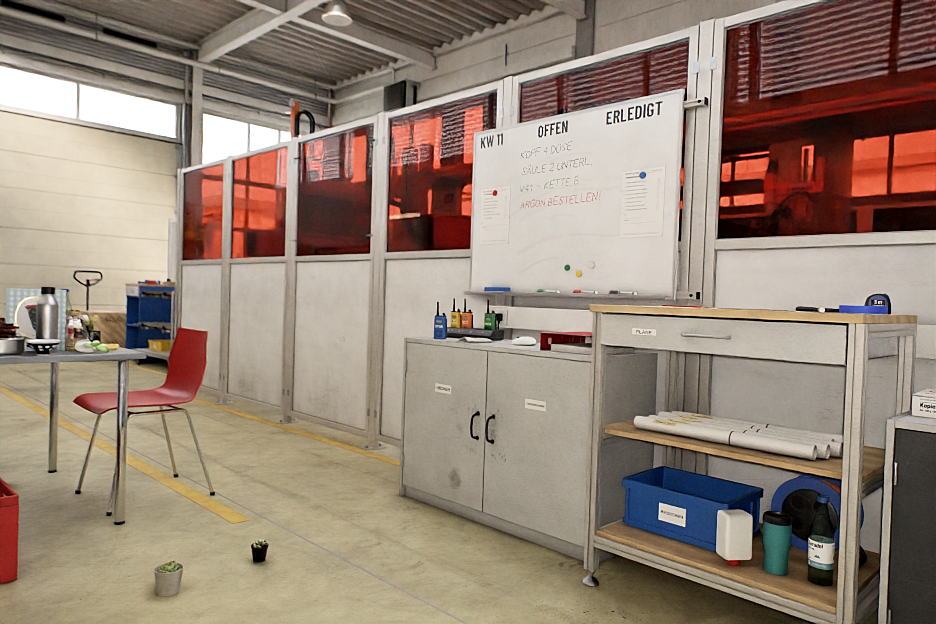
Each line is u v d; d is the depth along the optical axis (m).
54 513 2.953
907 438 1.775
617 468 2.650
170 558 2.500
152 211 12.804
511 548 2.707
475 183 3.653
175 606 2.125
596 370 2.369
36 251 11.498
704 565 2.094
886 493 1.807
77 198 11.904
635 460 2.744
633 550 2.260
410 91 13.154
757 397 2.630
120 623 2.009
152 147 12.808
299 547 2.644
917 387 2.257
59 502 3.104
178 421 5.068
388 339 4.284
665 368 2.910
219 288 6.020
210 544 2.647
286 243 5.160
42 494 3.214
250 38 11.770
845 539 1.805
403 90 13.055
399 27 12.059
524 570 2.492
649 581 2.433
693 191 2.806
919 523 1.756
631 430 2.368
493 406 2.912
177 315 6.646
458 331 3.419
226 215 5.891
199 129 13.266
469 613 2.139
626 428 2.403
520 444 2.801
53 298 2.727
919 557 1.755
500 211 3.518
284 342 5.171
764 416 2.611
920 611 1.754
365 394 4.454
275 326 5.306
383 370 4.319
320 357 4.844
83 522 2.852
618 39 10.191
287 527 2.864
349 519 2.990
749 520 2.077
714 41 2.747
